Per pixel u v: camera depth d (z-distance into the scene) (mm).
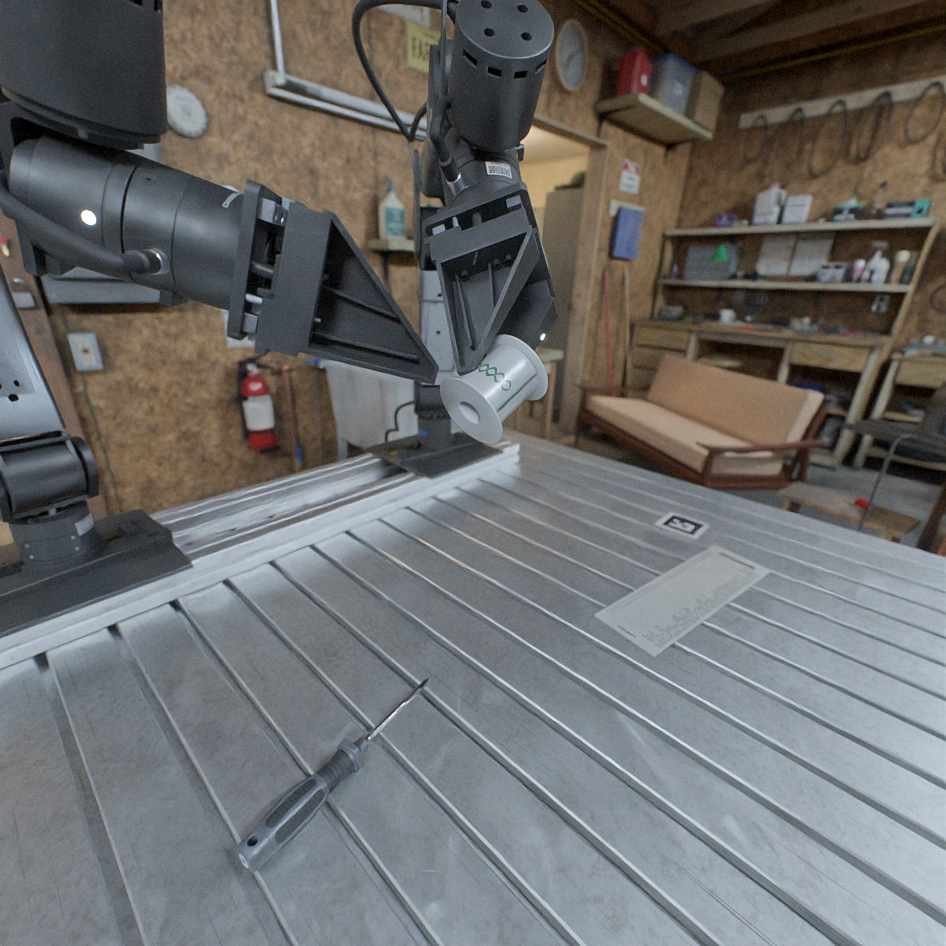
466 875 313
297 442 2242
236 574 602
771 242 3822
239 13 1642
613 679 465
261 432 1972
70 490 487
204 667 464
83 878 308
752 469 2500
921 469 3524
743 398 2756
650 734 411
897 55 3144
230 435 2014
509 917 294
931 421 1421
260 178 1821
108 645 488
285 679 453
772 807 365
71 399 1582
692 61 3633
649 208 3852
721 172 3938
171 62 1554
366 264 232
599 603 572
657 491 874
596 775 376
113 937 282
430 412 860
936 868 329
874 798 370
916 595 608
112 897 309
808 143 3533
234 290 234
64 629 485
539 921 294
